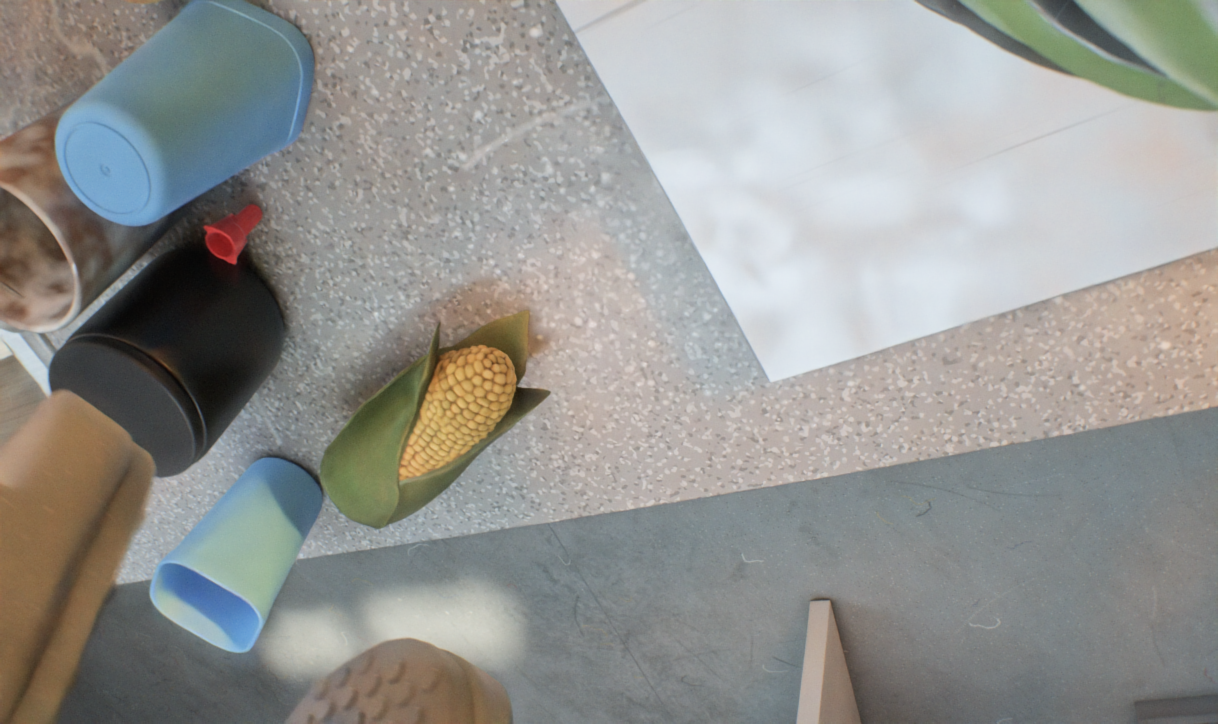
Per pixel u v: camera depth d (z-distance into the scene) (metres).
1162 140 0.313
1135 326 0.375
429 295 0.460
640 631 2.055
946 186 0.345
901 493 1.641
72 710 3.176
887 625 1.854
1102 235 0.339
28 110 0.451
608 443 0.489
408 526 0.571
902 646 1.882
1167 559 1.579
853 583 1.805
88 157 0.331
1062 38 0.151
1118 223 0.335
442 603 2.175
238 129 0.363
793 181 0.360
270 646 2.506
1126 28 0.114
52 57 0.428
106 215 0.346
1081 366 0.393
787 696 2.073
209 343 0.433
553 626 2.122
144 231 0.416
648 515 1.829
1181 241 0.332
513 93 0.385
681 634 2.027
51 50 0.426
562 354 0.461
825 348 0.402
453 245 0.438
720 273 0.393
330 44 0.391
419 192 0.425
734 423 0.461
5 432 0.697
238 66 0.361
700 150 0.362
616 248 0.418
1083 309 0.377
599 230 0.414
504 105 0.389
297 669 2.543
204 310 0.439
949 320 0.378
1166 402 0.392
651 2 0.332
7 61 0.436
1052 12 0.147
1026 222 0.345
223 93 0.352
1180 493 1.490
